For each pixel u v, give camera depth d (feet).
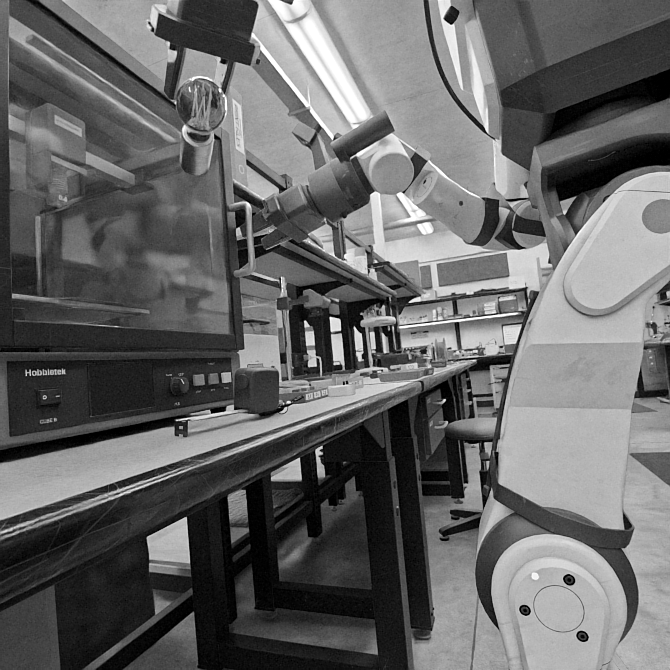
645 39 1.218
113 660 3.276
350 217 20.146
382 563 3.367
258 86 10.291
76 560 0.699
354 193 2.231
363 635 4.397
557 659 1.217
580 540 1.275
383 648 3.337
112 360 1.558
